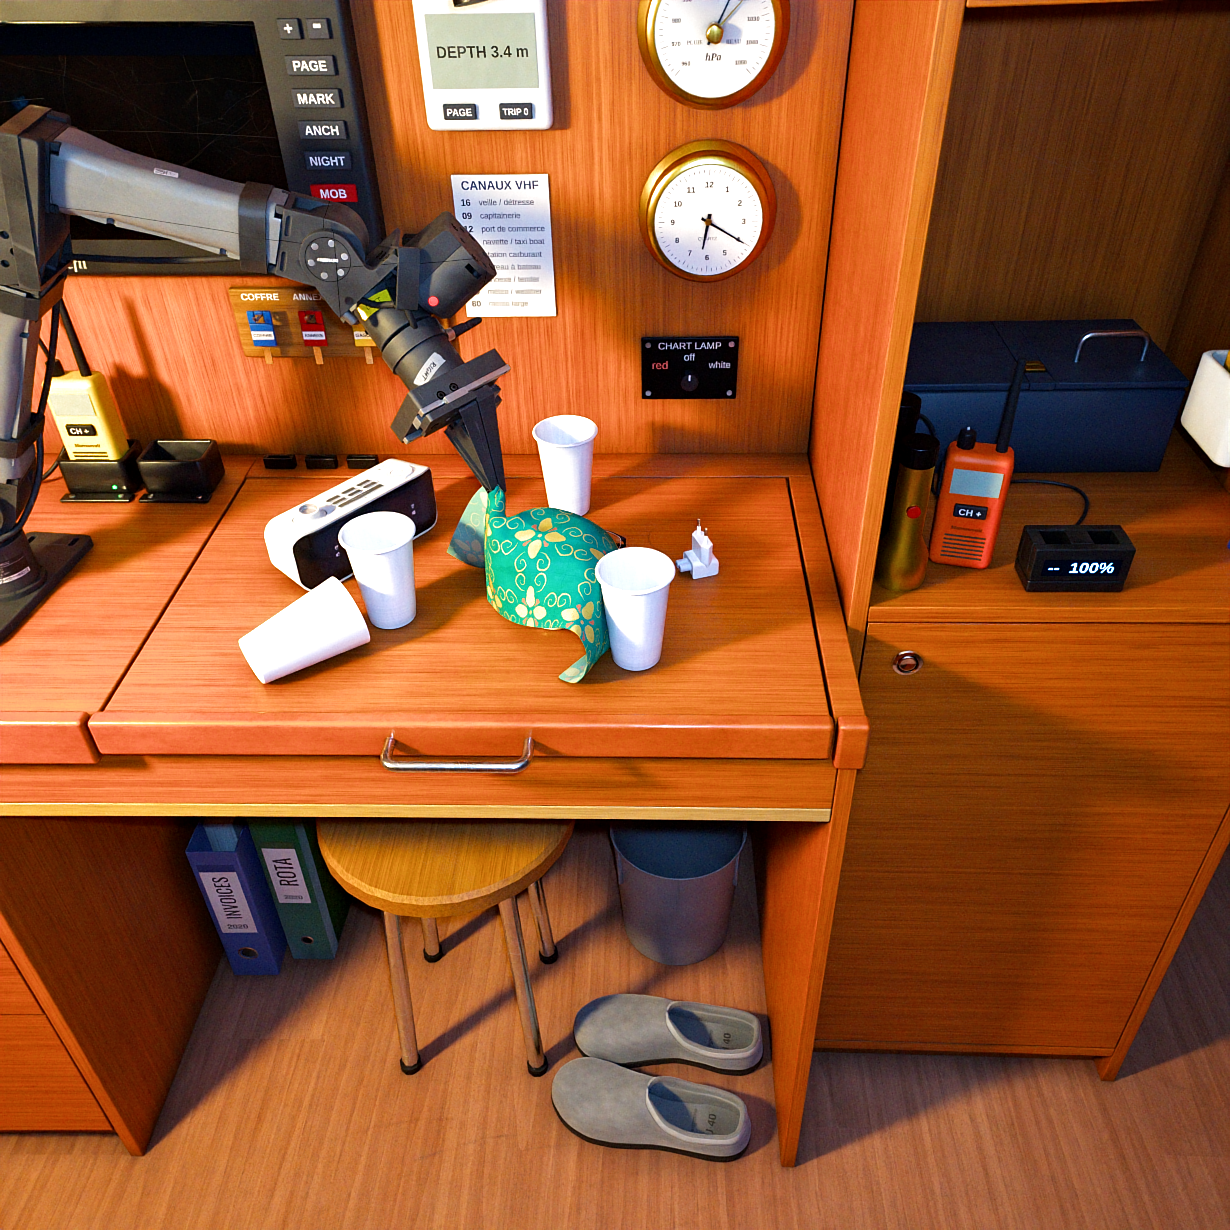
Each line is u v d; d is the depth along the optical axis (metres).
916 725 1.094
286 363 1.235
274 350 1.215
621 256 1.146
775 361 1.213
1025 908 1.266
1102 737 1.095
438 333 0.944
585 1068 1.457
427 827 1.270
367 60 1.040
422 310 0.949
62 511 1.211
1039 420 1.154
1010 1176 1.388
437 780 0.979
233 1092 1.498
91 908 1.292
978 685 1.058
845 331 1.038
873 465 0.912
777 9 0.975
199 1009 1.595
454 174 1.101
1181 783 1.131
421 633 1.019
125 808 1.015
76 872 1.258
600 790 0.980
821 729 0.890
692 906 1.537
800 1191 1.376
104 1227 1.365
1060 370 1.151
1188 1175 1.387
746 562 1.102
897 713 1.085
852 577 0.993
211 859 1.481
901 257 0.804
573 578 0.932
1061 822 1.174
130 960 1.387
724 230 1.095
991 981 1.356
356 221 0.911
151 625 1.039
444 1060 1.527
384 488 1.096
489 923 1.710
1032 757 1.116
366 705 0.939
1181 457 1.214
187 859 1.549
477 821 1.276
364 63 1.042
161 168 0.865
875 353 0.893
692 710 0.925
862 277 0.953
